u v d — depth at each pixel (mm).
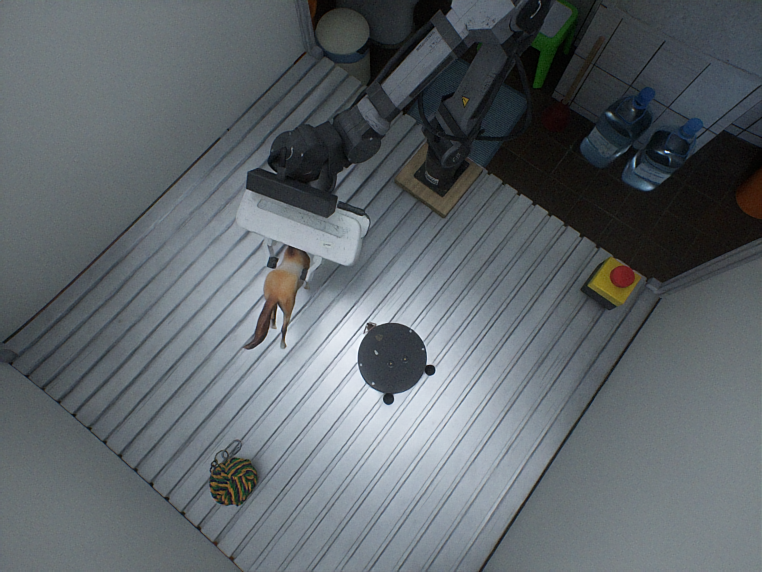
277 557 793
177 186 963
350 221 699
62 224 810
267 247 731
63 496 641
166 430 843
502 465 835
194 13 764
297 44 1014
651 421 632
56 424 785
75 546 580
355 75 1887
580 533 600
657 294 919
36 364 871
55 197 767
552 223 954
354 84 1030
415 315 901
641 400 698
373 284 929
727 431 492
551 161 1959
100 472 746
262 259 926
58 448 728
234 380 866
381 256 931
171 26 745
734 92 1574
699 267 798
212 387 862
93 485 704
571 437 837
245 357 877
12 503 581
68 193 781
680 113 1730
